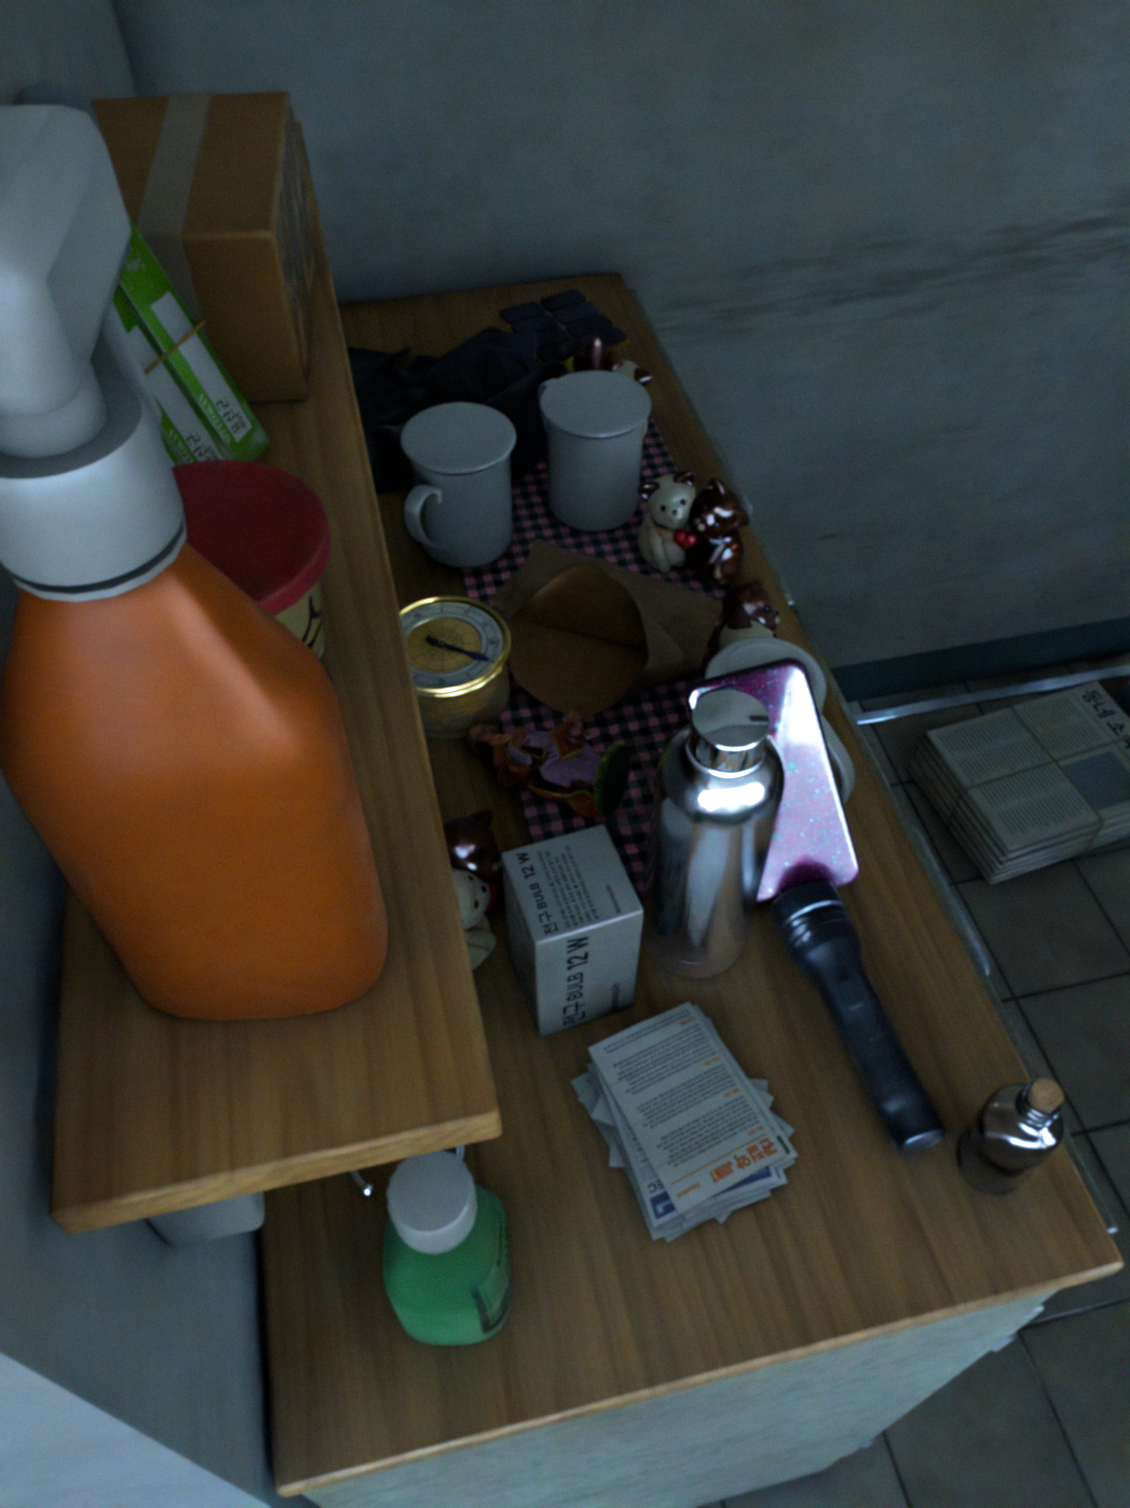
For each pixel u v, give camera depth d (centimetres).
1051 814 172.8
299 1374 57.6
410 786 41.3
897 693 201.2
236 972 32.8
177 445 48.8
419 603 84.8
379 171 113.4
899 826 79.2
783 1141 64.3
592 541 97.6
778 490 158.1
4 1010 33.0
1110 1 117.3
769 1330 59.1
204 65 102.9
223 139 55.2
